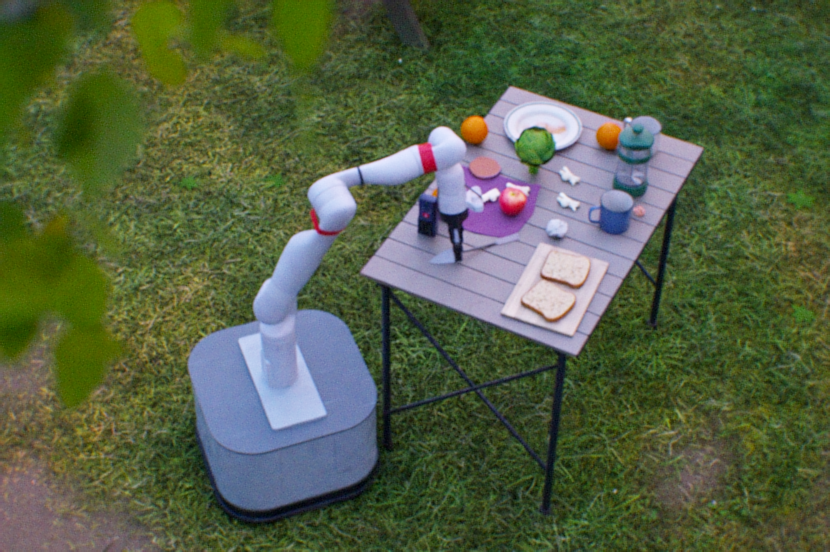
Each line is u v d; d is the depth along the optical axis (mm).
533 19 5714
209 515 3999
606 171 3979
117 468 4114
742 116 5307
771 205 4936
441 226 3810
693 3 5849
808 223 4887
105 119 818
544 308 3560
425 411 4277
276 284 3637
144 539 3938
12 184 4998
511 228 3806
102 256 4741
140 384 4344
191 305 4587
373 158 5117
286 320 3802
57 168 5050
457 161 3493
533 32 5671
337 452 3887
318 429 3831
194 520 3982
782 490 4078
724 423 4254
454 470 4119
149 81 5439
